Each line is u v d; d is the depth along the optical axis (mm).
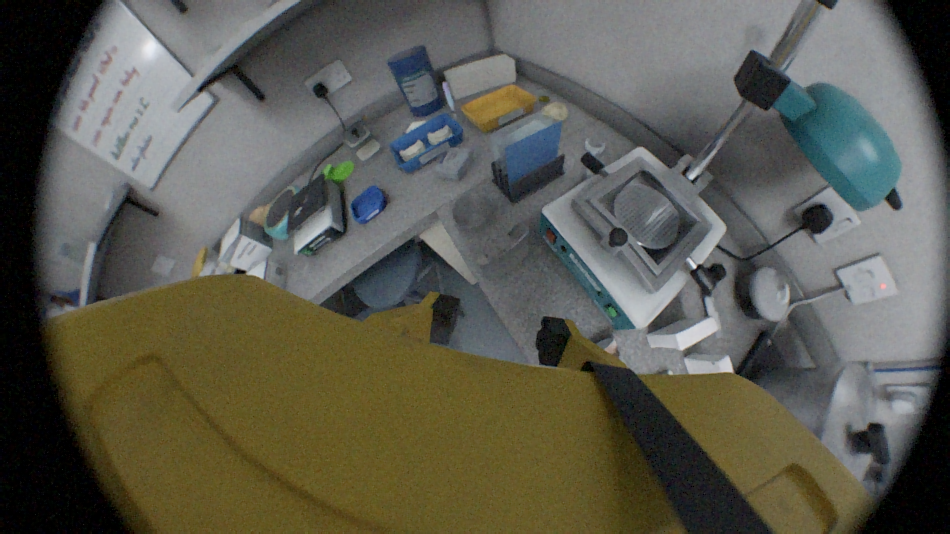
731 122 153
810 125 73
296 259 473
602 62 388
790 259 214
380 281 681
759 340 230
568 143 481
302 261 466
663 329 281
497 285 370
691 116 294
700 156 217
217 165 391
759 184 232
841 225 105
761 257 271
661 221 241
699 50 201
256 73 317
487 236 411
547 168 397
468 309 1248
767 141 186
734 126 152
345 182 556
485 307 1239
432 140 529
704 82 231
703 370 221
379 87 599
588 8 306
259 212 542
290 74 388
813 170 131
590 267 269
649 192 261
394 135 606
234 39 147
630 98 394
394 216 467
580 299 339
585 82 474
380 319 61
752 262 296
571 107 541
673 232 233
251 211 582
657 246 230
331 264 444
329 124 590
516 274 373
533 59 567
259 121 417
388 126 639
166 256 362
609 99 448
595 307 330
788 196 187
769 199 224
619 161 323
